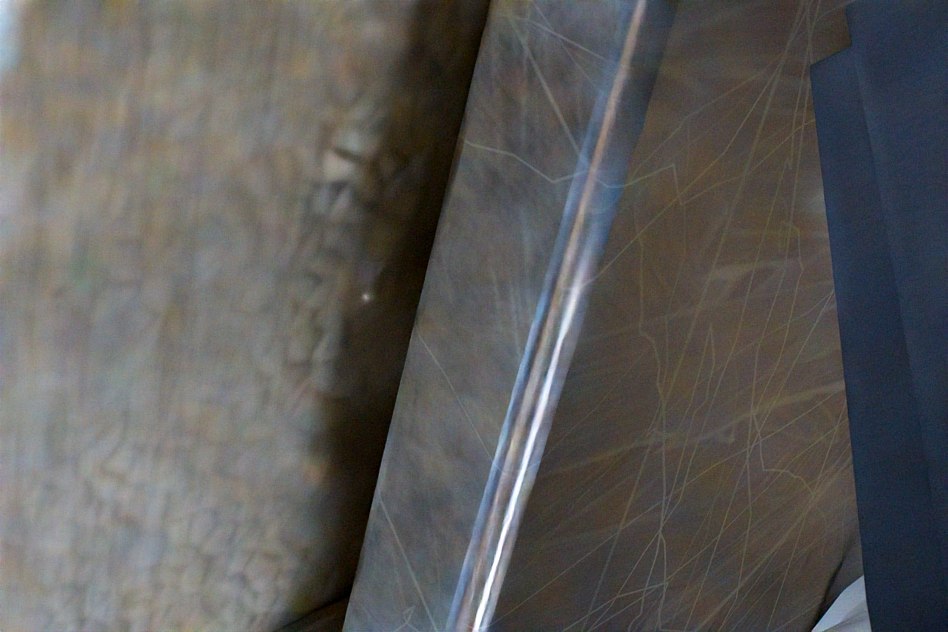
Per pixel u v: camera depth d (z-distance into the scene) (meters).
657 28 0.183
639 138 0.192
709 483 0.256
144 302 0.211
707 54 0.191
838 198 0.055
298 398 0.242
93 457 0.221
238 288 0.221
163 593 0.247
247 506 0.249
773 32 0.197
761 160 0.212
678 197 0.204
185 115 0.198
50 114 0.184
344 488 0.262
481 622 0.235
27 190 0.188
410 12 0.212
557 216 0.198
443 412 0.223
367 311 0.241
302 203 0.219
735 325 0.232
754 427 0.255
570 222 0.198
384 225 0.232
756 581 0.291
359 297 0.238
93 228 0.198
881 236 0.051
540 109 0.195
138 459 0.227
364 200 0.227
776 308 0.237
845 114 0.060
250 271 0.220
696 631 0.286
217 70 0.197
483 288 0.211
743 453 0.257
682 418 0.238
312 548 0.266
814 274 0.239
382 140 0.222
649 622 0.271
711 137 0.202
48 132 0.186
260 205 0.214
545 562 0.236
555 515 0.230
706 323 0.227
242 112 0.203
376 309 0.242
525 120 0.198
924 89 0.055
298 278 0.227
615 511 0.241
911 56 0.058
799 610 0.313
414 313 0.248
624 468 0.235
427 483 0.230
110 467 0.224
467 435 0.221
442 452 0.226
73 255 0.199
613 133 0.191
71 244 0.197
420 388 0.225
